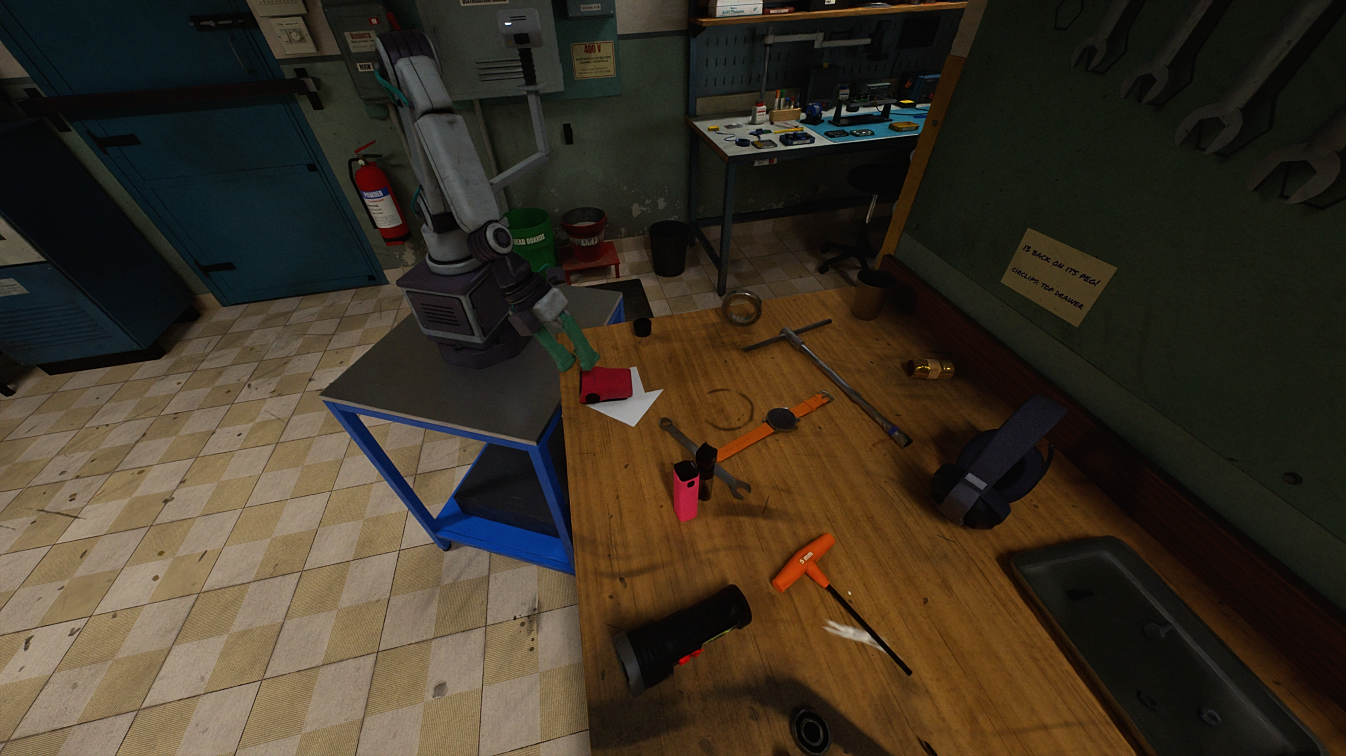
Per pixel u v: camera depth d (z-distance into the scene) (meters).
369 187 2.252
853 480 0.627
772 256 2.863
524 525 1.359
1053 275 0.624
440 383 0.995
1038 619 0.490
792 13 2.099
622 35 2.201
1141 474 0.552
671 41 2.261
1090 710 0.431
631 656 0.429
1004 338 0.736
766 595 0.519
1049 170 0.606
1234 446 0.473
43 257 1.872
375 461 1.141
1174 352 0.509
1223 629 0.477
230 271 2.537
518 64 2.048
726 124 2.314
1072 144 0.574
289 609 1.375
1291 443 0.433
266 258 2.532
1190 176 0.471
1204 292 0.476
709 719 0.436
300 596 1.402
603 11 2.004
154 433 1.932
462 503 1.375
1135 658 0.458
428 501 1.636
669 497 0.617
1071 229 0.592
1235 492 0.493
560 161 2.524
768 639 0.485
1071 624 0.483
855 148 2.052
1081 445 0.616
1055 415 0.474
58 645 1.323
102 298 2.063
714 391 0.764
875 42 2.283
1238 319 0.455
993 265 0.712
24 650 1.317
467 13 1.898
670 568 0.546
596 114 2.406
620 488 0.631
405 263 2.719
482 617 1.338
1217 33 0.436
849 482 0.625
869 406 0.706
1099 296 0.573
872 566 0.539
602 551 0.564
